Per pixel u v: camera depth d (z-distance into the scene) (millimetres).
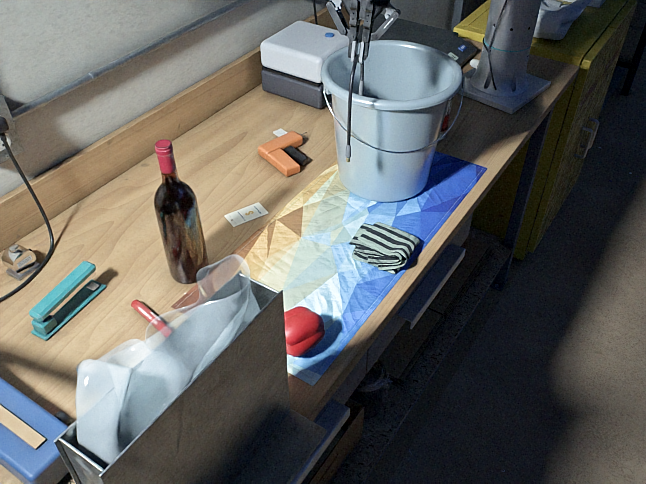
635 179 2975
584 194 2888
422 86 1392
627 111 3451
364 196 1372
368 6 1041
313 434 940
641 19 3899
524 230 2423
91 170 1385
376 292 1176
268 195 1403
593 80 2114
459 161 1501
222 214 1353
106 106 1377
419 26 2003
